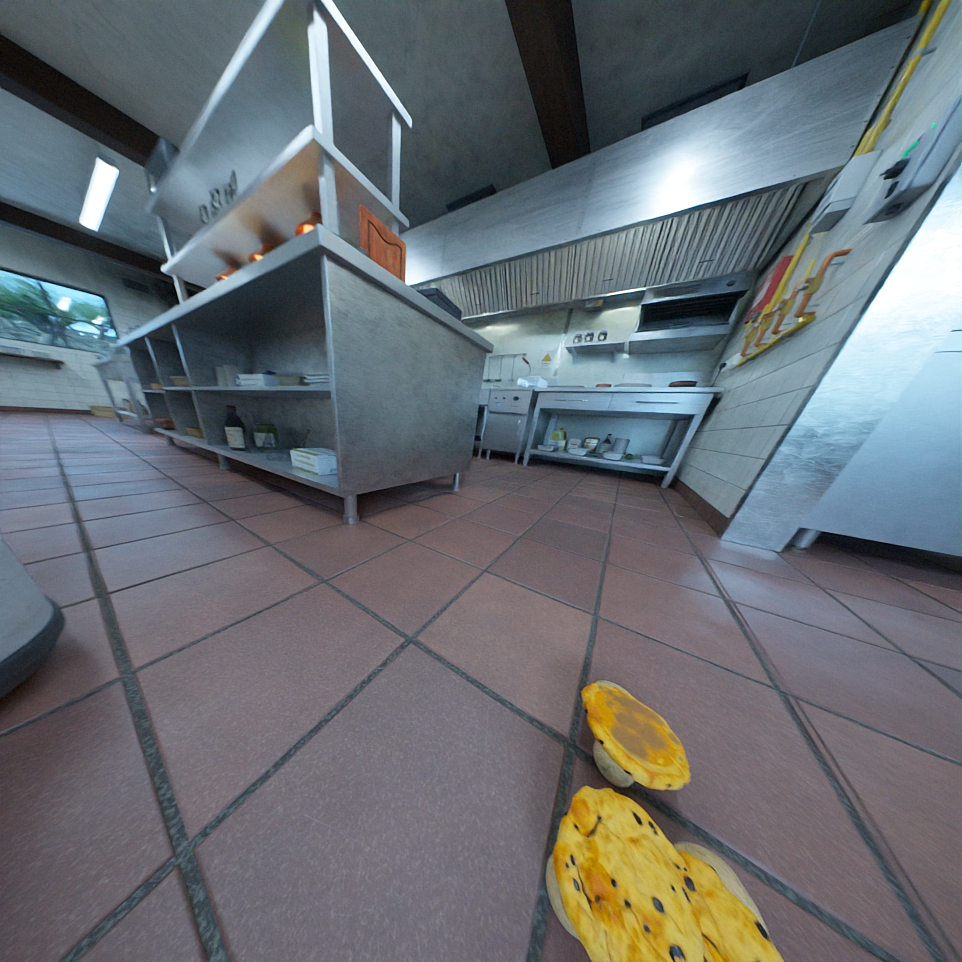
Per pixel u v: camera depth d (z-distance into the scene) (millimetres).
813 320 865
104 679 309
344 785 237
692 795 250
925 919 193
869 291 674
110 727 265
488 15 1219
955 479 656
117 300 3923
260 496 985
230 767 243
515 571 614
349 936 169
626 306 2231
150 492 934
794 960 173
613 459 2061
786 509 824
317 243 483
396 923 175
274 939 166
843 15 1138
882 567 807
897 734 321
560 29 1153
